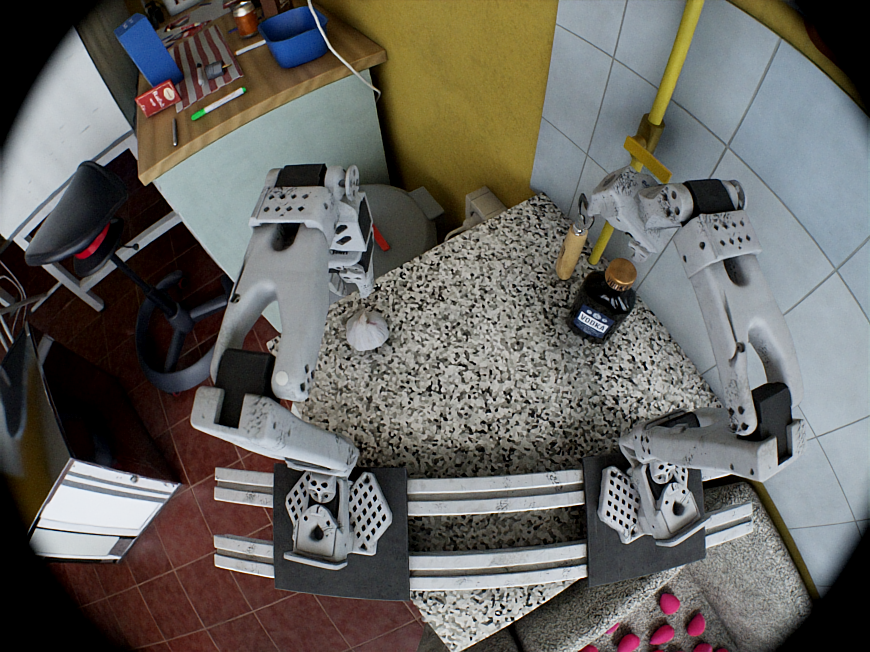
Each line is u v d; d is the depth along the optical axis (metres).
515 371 0.508
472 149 0.767
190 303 1.588
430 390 0.501
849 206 0.201
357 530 0.376
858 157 0.172
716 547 0.545
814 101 0.186
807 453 0.339
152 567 1.108
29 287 1.706
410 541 0.426
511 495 0.415
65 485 0.734
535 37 0.438
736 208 0.221
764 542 0.413
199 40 0.979
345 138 0.980
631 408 0.481
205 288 1.615
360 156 1.060
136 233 1.788
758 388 0.206
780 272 0.306
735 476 0.506
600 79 0.388
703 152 0.326
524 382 0.502
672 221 0.229
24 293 1.618
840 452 0.285
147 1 1.692
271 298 0.247
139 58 0.694
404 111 0.944
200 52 0.928
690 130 0.325
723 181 0.222
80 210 0.761
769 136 0.247
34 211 0.970
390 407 0.494
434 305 0.549
